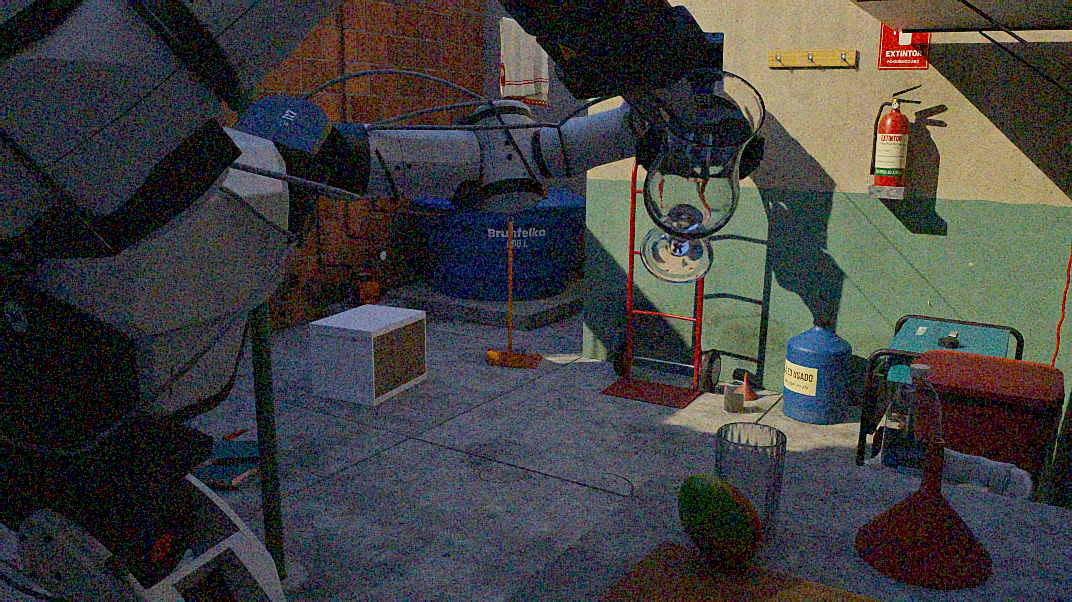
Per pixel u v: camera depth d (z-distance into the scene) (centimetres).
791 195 365.3
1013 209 318.6
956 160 326.8
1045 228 313.6
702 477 71.9
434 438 322.7
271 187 78.3
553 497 273.0
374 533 246.9
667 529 79.7
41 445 77.6
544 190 106.5
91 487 77.0
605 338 429.8
